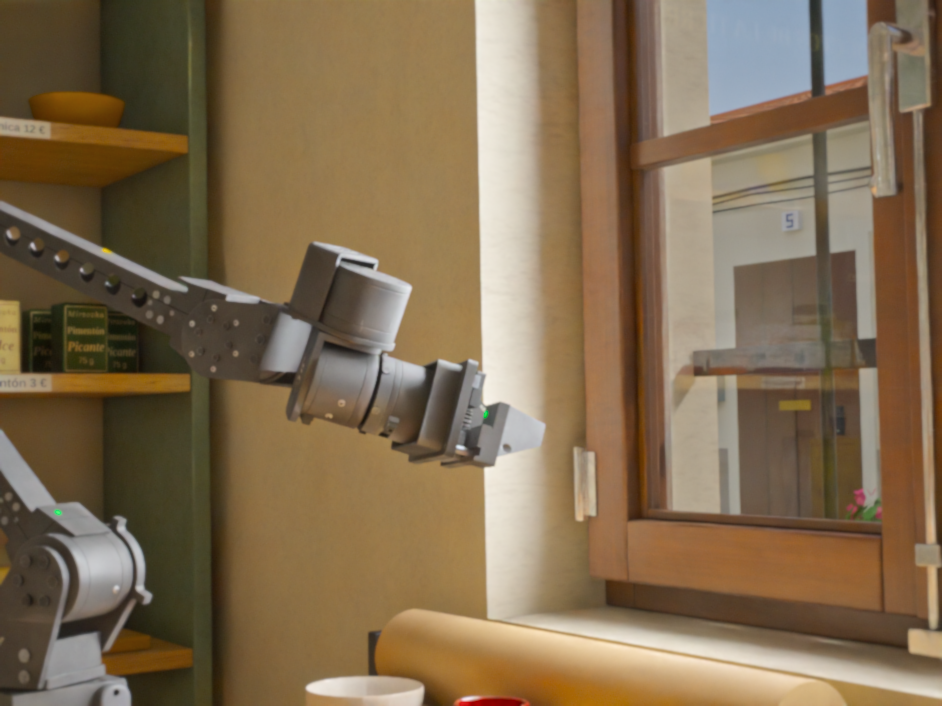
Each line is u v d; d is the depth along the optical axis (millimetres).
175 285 1119
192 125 1842
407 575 1498
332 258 1022
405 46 1508
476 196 1396
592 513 1389
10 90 2032
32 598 1108
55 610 1098
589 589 1442
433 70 1462
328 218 1644
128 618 1993
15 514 1149
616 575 1363
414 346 1490
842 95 1163
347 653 1601
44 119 1830
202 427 1830
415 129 1490
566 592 1426
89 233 2086
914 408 1068
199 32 1854
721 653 1146
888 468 1102
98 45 2107
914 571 1081
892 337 1100
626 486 1357
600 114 1390
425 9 1476
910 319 1072
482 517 1382
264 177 1780
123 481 2014
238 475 1834
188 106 1843
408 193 1501
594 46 1398
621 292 1365
